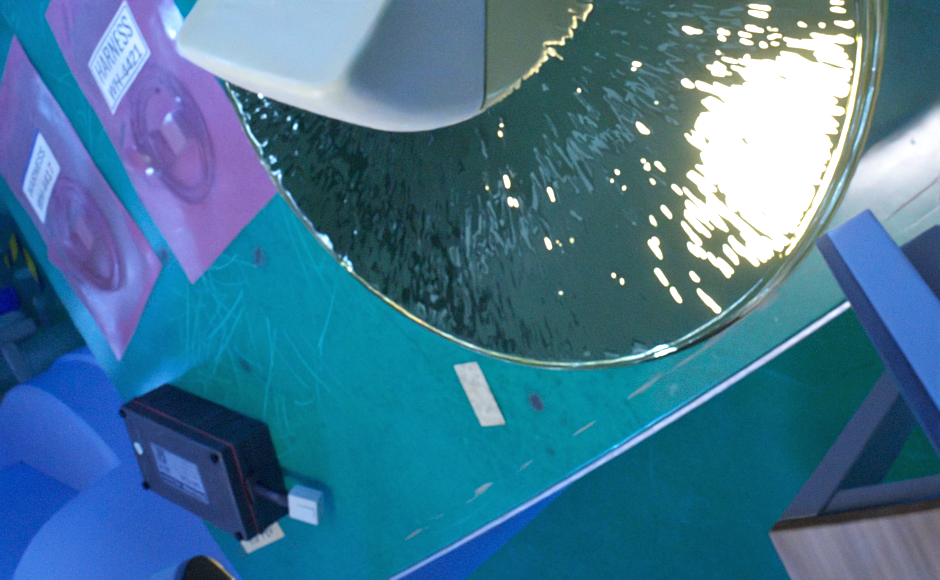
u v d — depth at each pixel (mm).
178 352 755
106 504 810
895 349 83
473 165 364
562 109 334
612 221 332
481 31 345
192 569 112
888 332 86
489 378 546
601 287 340
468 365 553
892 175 385
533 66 338
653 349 333
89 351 997
